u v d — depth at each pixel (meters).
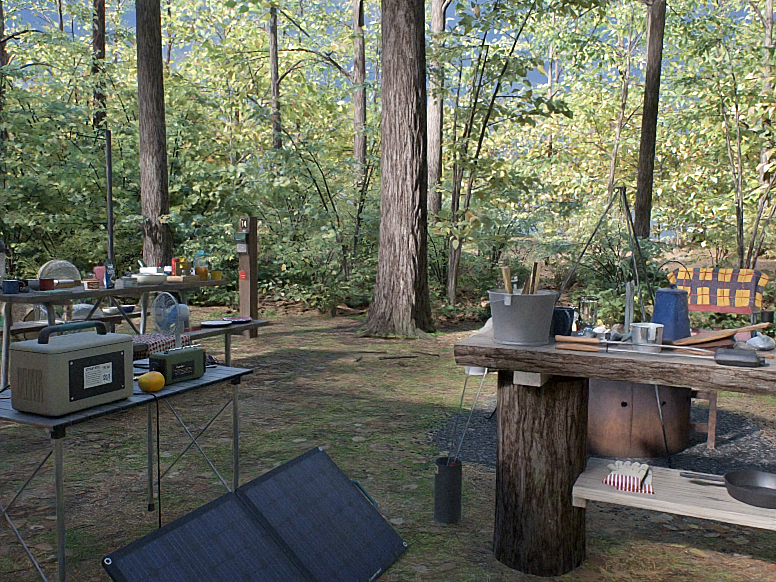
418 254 7.650
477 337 2.461
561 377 2.384
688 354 2.162
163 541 1.880
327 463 2.610
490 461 3.508
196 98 13.971
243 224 7.378
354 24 22.903
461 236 9.274
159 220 10.232
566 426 2.329
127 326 8.259
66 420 1.910
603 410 3.618
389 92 7.507
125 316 5.157
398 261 7.634
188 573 1.852
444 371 5.805
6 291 4.176
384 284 7.713
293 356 6.414
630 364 2.065
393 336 7.577
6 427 4.002
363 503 2.560
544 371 2.204
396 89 7.460
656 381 2.061
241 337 7.497
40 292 4.201
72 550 2.485
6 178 12.734
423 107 7.541
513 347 2.253
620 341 2.269
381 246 7.775
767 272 14.505
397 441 3.829
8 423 4.090
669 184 34.737
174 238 11.693
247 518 2.138
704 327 8.003
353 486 2.602
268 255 14.159
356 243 11.893
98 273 4.900
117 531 2.644
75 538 2.578
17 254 13.133
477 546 2.556
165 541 1.884
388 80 7.507
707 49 12.434
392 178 7.571
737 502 2.149
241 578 1.949
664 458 3.605
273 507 2.247
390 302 7.694
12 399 1.970
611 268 12.958
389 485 3.161
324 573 2.164
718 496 2.197
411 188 7.530
